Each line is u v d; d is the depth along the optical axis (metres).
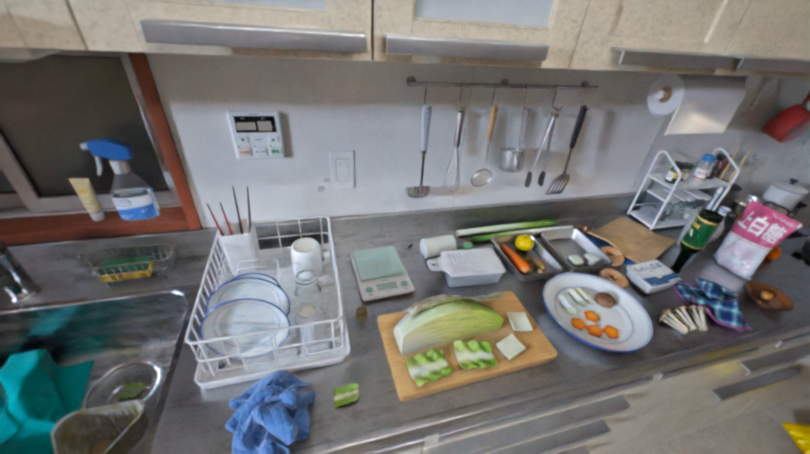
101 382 0.898
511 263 1.067
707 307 0.998
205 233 0.992
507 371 0.783
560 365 0.822
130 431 0.709
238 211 0.914
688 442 1.544
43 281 0.903
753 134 1.430
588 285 1.036
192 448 0.618
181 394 0.694
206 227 1.006
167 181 0.977
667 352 0.880
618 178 1.355
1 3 0.408
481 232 1.236
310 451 0.626
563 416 0.904
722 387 1.212
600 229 1.316
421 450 0.809
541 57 0.593
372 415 0.691
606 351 0.867
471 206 1.224
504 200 1.256
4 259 0.794
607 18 0.621
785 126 1.342
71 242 0.904
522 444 0.967
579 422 0.901
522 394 0.749
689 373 1.027
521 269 1.052
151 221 0.950
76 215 0.944
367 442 0.648
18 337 0.860
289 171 0.974
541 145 1.076
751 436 1.590
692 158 1.411
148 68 0.750
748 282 1.110
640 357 0.860
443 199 1.178
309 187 1.018
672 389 1.068
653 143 1.303
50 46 0.440
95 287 0.901
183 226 0.971
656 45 0.679
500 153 1.087
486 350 0.803
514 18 0.584
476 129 1.061
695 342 0.914
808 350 1.172
